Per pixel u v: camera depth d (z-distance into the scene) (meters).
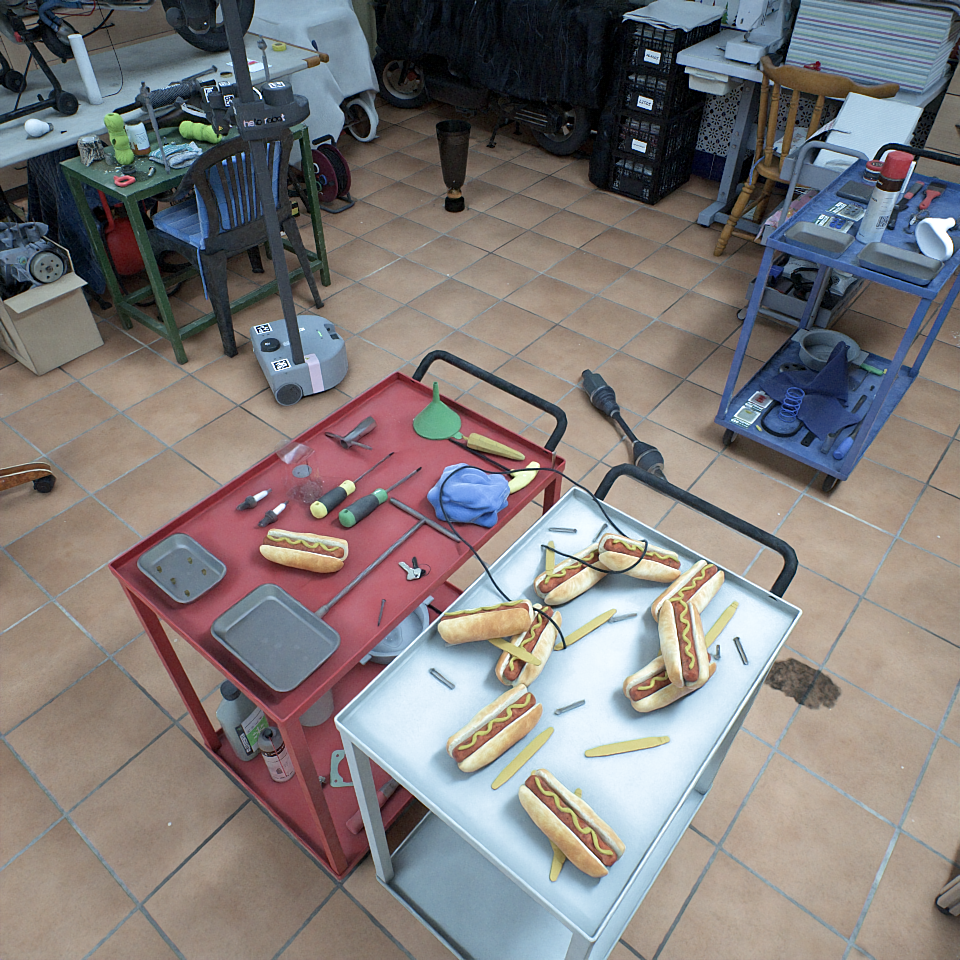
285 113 2.198
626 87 3.873
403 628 2.007
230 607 1.263
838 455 2.463
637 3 4.216
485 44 4.136
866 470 2.620
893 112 2.729
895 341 3.170
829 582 2.277
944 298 3.411
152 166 2.658
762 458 2.662
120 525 2.437
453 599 2.078
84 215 2.862
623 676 1.172
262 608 1.251
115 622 2.174
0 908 1.648
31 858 1.720
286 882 1.685
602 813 1.024
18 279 2.835
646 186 4.069
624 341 3.168
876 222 2.100
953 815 1.790
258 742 1.617
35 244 2.791
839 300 3.138
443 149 3.767
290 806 1.680
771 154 3.309
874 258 2.076
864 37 3.094
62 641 2.128
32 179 3.271
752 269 3.589
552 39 3.924
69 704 1.991
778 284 3.219
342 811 1.672
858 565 2.323
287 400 2.847
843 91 2.929
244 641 1.206
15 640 2.130
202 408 2.855
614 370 3.025
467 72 4.259
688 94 3.856
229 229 2.821
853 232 2.200
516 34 4.034
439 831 1.642
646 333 3.210
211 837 1.755
